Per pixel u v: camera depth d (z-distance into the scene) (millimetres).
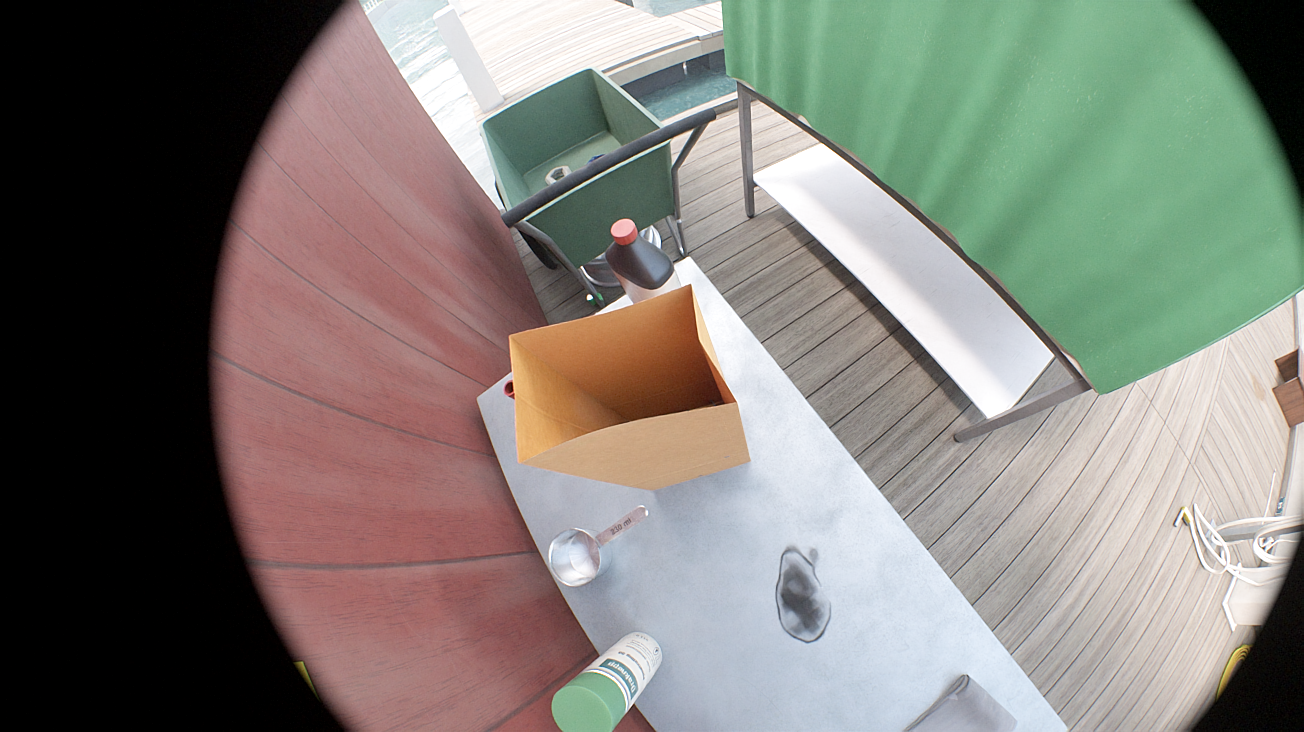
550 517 489
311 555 156
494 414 547
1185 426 1309
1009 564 1147
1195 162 275
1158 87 265
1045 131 450
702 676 411
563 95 1316
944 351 1214
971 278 1332
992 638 419
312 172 308
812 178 1524
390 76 739
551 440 274
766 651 426
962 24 437
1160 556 1084
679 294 272
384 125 629
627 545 478
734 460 462
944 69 525
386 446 323
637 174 1082
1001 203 607
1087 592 1069
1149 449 1277
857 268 1339
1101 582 1077
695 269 650
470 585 329
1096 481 1240
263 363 175
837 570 468
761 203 1764
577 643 432
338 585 167
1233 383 1394
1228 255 294
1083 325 603
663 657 420
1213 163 252
